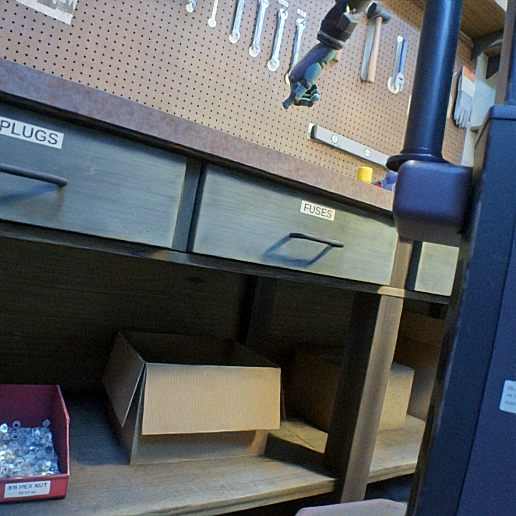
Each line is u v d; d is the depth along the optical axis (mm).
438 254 1076
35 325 1180
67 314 1224
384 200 914
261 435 1078
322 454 1154
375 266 955
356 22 701
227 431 1028
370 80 1727
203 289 1450
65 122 590
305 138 1640
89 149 611
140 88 1288
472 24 2036
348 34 789
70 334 1234
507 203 439
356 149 1751
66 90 564
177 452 968
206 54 1389
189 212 723
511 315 430
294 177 781
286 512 1148
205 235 725
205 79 1397
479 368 440
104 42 1217
